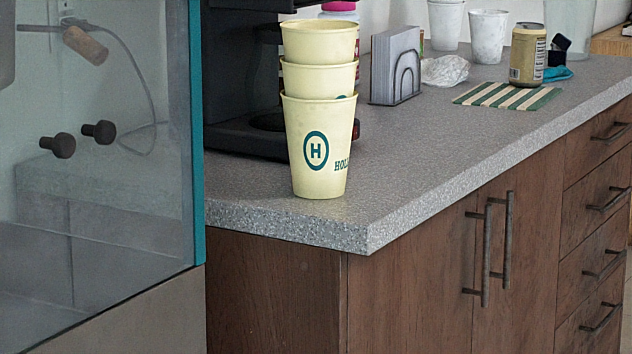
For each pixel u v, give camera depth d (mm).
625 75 2505
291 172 1649
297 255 1584
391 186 1695
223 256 1647
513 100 2240
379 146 1916
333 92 1584
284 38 1592
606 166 2579
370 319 1653
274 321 1628
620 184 2698
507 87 2358
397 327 1736
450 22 2762
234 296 1653
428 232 1788
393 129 2030
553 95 2285
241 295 1646
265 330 1639
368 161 1826
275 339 1634
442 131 2017
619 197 2542
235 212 1619
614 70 2559
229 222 1628
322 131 1595
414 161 1827
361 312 1626
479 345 2042
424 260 1789
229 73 1889
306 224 1566
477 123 2075
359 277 1606
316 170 1615
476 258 1976
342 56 1579
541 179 2212
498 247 2060
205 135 1877
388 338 1714
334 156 1614
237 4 1787
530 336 2278
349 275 1579
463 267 1930
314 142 1601
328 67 1567
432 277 1824
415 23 2978
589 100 2272
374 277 1647
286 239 1587
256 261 1620
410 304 1766
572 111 2189
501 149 1901
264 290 1624
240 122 1898
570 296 2473
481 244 1987
